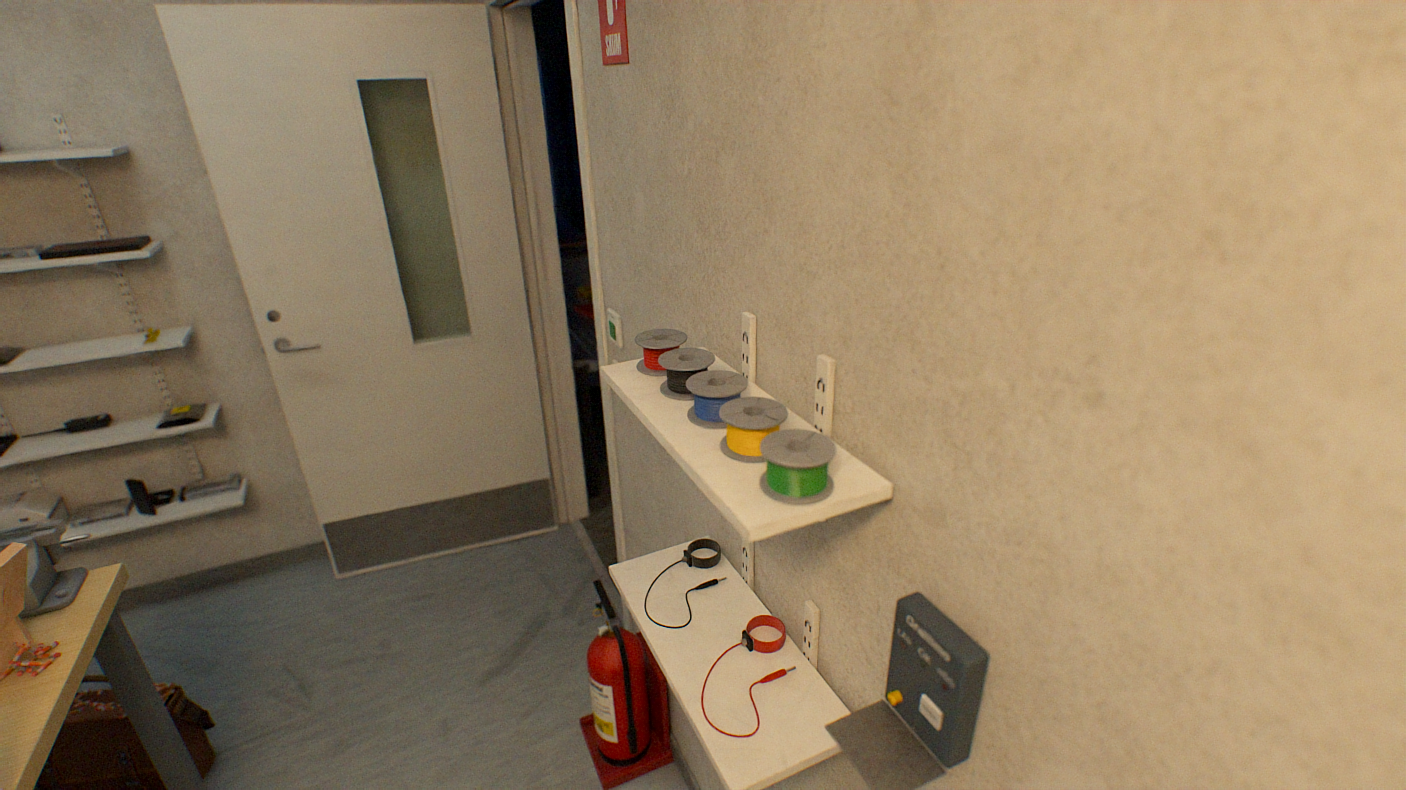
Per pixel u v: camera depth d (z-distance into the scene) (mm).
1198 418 470
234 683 2330
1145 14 448
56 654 1242
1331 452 404
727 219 1041
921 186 661
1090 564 573
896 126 675
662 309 1374
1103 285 513
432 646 2457
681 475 1475
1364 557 400
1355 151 367
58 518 2388
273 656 2436
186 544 2702
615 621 1843
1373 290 372
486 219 2450
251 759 2064
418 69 2202
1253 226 417
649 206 1324
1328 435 404
